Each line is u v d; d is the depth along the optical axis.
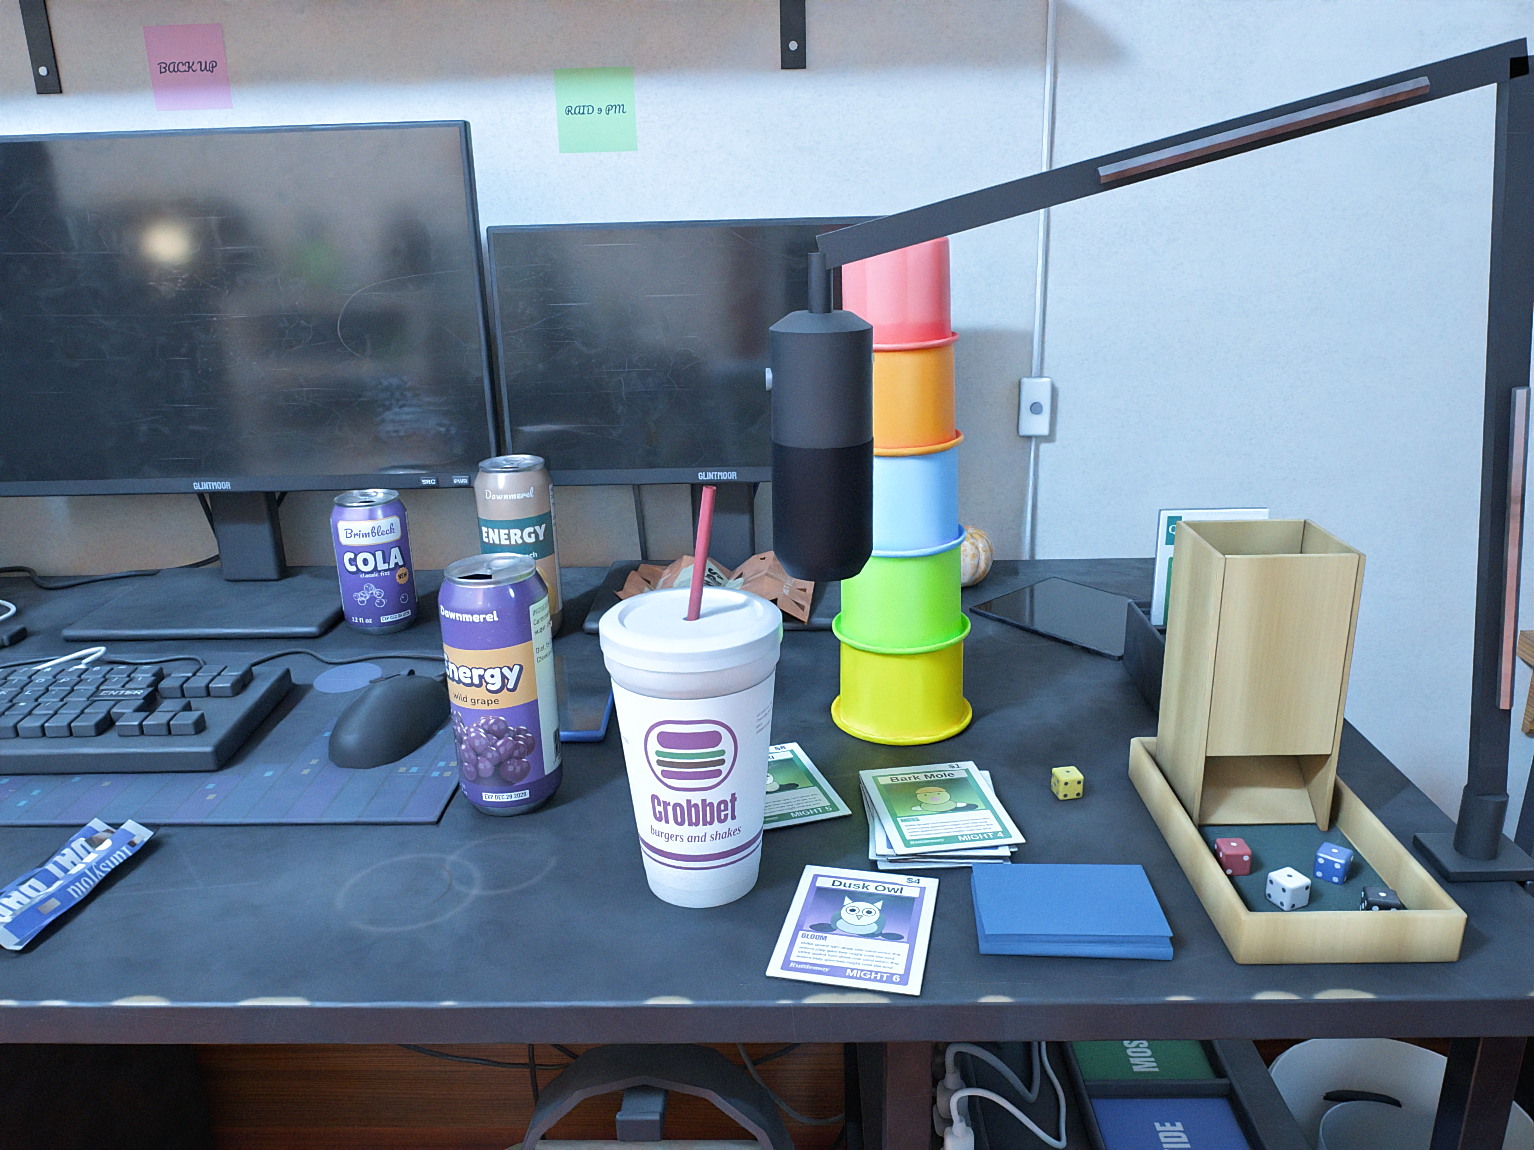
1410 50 1.085
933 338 0.743
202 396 1.063
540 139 1.127
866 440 0.576
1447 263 1.143
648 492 1.234
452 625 0.693
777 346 0.562
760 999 0.561
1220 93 1.100
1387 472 1.209
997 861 0.662
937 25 1.088
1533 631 1.254
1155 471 1.214
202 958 0.601
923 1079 0.631
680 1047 0.647
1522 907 0.614
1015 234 1.144
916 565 0.778
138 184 1.007
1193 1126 0.900
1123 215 1.136
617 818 0.728
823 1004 0.558
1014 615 1.042
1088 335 1.173
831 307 0.567
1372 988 0.556
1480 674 0.617
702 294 1.025
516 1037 0.568
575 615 1.084
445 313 1.035
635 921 0.623
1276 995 0.553
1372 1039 1.258
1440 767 1.312
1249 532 0.701
